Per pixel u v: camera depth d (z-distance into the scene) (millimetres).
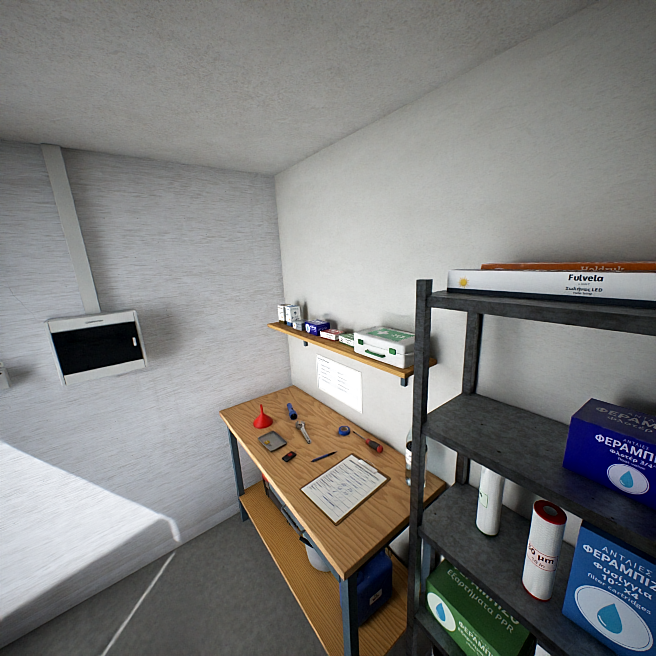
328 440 1485
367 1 593
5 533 1340
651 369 660
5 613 1390
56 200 1236
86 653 1368
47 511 1421
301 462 1336
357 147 1234
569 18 660
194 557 1787
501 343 912
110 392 1495
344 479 1217
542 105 726
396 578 1422
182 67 767
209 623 1459
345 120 1117
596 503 557
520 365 880
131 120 1037
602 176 665
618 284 511
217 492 1962
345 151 1294
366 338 1156
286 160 1547
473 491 1058
